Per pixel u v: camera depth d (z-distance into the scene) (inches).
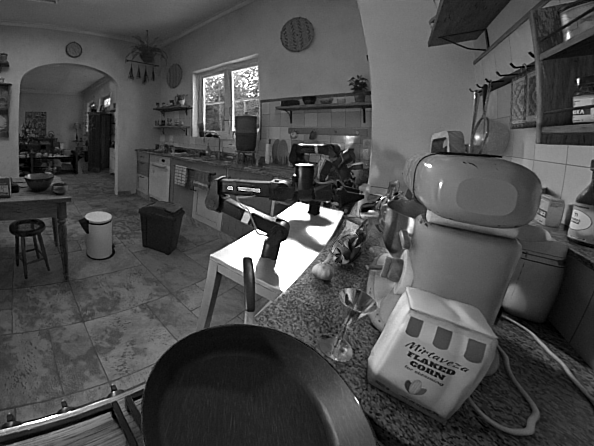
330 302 11.07
